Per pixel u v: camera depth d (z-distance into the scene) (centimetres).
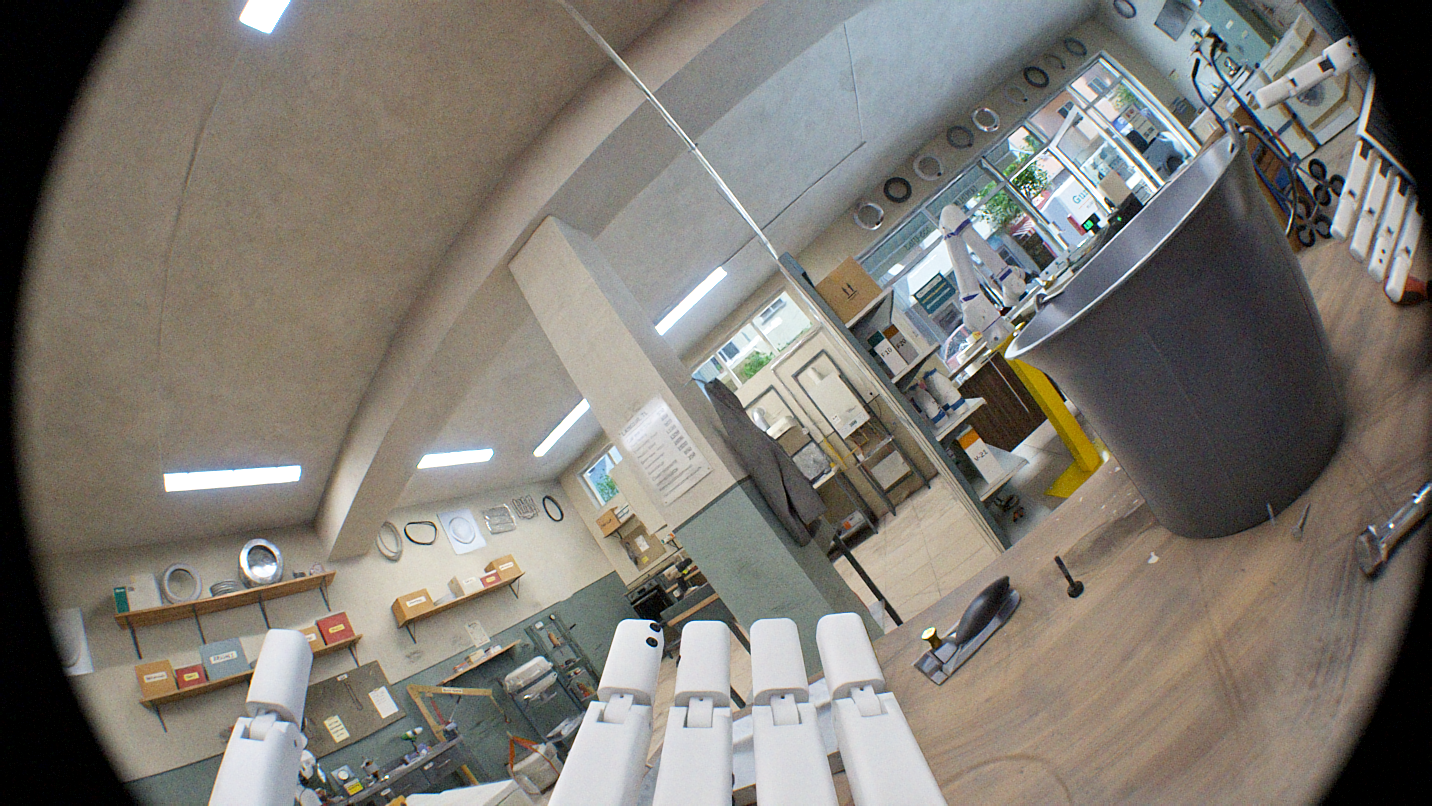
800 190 435.0
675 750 7.4
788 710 8.8
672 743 7.6
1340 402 10.9
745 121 297.6
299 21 72.4
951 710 30.7
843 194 501.6
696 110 206.9
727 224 409.1
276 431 208.6
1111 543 32.2
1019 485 275.3
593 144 190.8
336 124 119.8
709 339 610.0
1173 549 23.6
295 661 6.3
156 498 130.2
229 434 172.4
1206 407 17.9
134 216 56.9
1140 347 20.6
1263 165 108.7
